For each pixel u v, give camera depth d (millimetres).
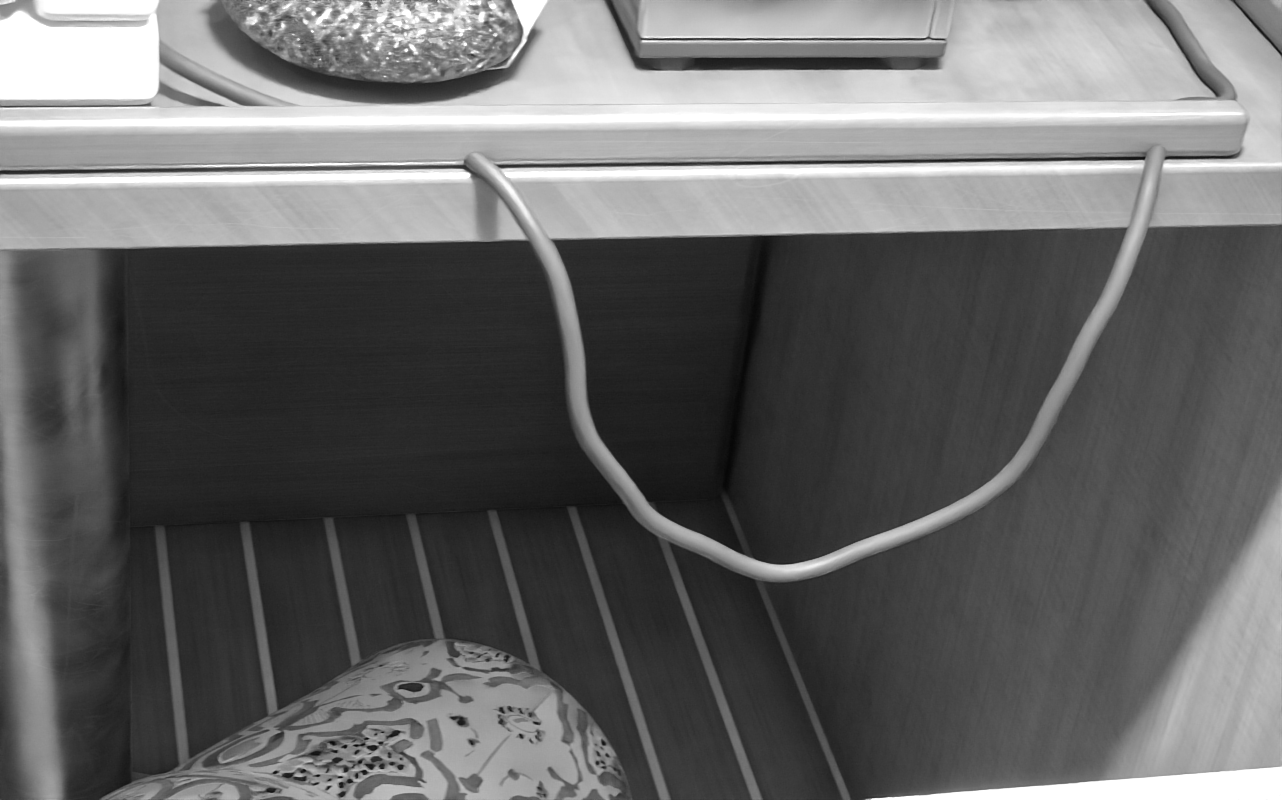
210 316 1716
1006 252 1365
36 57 818
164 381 1739
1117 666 1245
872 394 1590
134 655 1699
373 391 1784
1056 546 1314
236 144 813
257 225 829
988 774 1421
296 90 871
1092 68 959
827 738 1708
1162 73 962
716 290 1799
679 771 1667
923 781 1526
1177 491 1173
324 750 1270
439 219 843
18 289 1174
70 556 1273
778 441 1793
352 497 1838
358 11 851
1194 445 1154
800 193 870
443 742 1312
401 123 824
